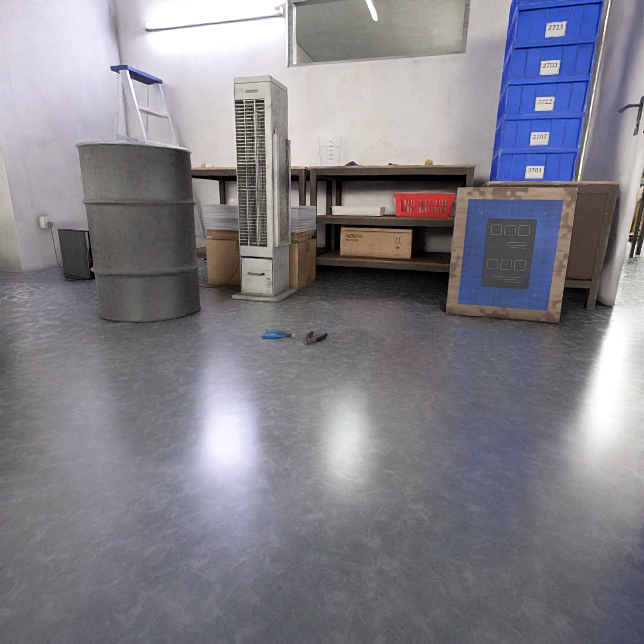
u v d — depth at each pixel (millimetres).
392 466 855
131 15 3583
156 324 1818
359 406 1107
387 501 753
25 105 2948
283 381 1255
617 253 2198
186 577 595
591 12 2066
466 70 2987
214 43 3444
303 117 3393
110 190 1698
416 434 976
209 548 645
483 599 568
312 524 697
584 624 536
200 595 568
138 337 1641
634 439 969
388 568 614
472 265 1999
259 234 2316
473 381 1276
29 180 3026
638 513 733
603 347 1608
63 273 3051
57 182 3242
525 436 974
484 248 1974
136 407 1083
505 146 2319
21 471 821
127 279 1796
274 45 3314
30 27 2931
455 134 3112
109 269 1797
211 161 3716
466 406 1116
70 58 3250
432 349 1556
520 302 1961
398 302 2301
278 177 2145
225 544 653
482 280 1995
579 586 590
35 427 980
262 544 654
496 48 2903
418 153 3217
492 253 1967
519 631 526
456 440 953
